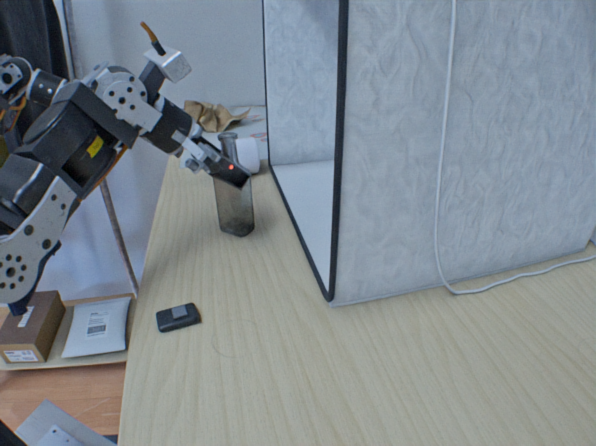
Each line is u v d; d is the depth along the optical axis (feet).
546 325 1.231
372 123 1.010
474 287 1.442
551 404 0.940
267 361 1.143
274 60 2.161
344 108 0.962
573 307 1.301
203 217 1.946
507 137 1.148
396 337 1.227
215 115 3.487
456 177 1.182
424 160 1.116
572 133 1.215
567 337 1.168
